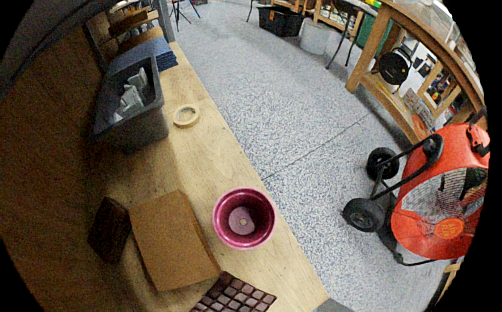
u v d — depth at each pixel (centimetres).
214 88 98.6
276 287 31.3
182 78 74.4
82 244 29.0
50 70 27.1
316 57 127.4
